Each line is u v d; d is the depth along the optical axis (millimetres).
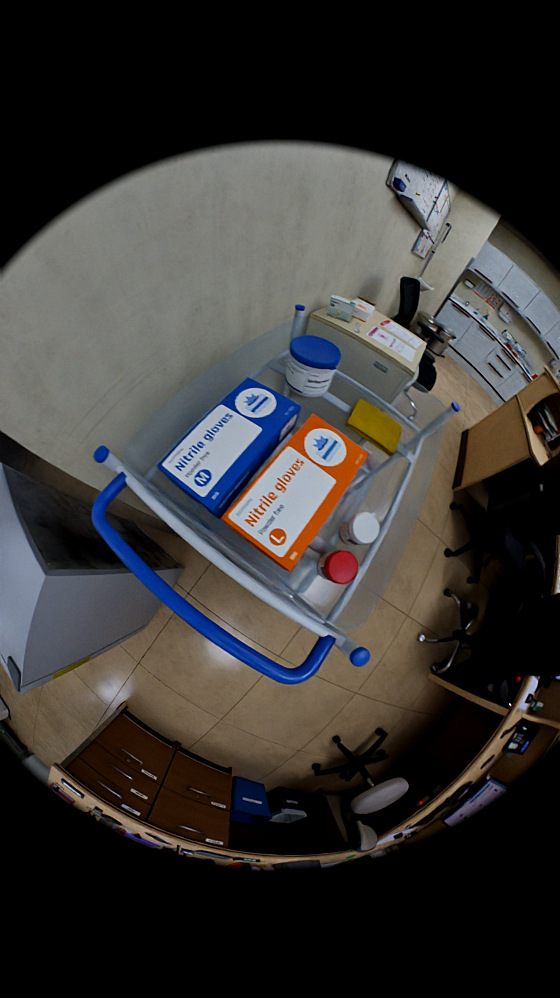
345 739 804
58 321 102
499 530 816
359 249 417
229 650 201
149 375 334
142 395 354
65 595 265
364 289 773
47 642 216
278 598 242
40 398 154
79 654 353
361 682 942
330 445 324
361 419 404
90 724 564
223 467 295
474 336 1515
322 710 874
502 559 792
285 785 625
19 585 181
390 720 855
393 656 1000
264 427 320
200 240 154
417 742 768
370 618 1056
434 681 874
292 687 910
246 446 308
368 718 862
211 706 822
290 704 875
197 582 1015
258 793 504
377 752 745
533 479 627
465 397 1793
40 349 106
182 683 844
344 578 274
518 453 741
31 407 146
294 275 393
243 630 977
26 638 154
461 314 1395
